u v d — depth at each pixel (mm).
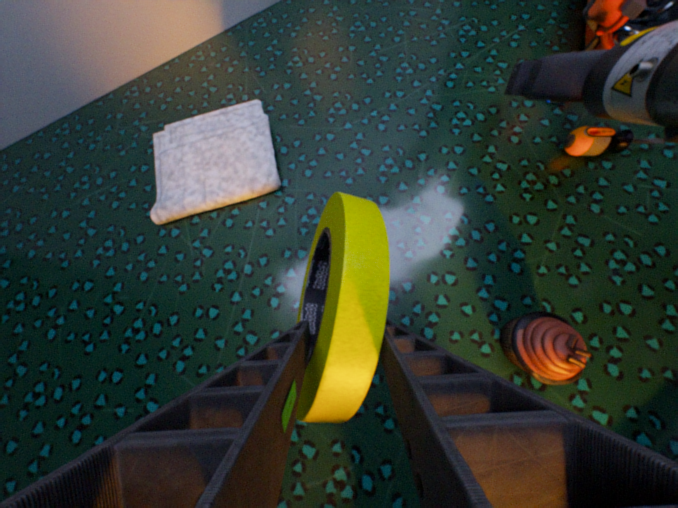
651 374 244
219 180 337
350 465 242
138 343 295
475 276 285
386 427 249
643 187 300
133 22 379
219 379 62
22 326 314
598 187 305
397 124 358
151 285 316
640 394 240
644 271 272
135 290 316
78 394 284
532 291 275
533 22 395
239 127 361
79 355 297
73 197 368
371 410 254
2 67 343
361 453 244
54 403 283
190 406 54
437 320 275
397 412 71
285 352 83
